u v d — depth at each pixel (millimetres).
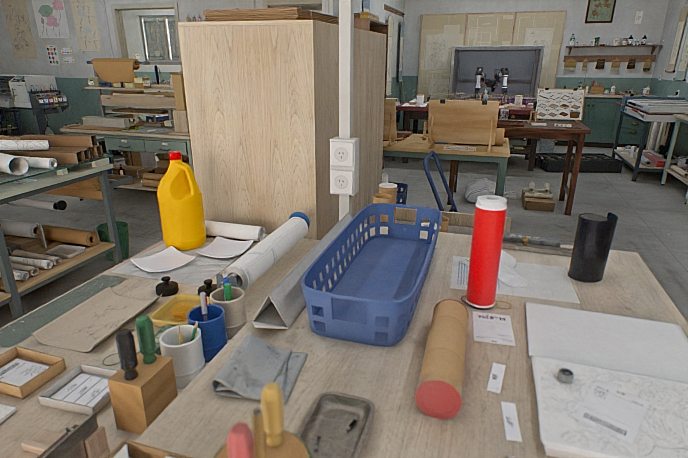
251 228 1775
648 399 773
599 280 1209
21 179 2572
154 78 10592
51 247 3252
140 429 872
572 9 7835
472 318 1039
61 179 2819
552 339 950
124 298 1370
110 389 861
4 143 2791
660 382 813
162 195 1636
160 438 713
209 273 1526
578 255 1196
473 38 8358
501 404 783
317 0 5997
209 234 1824
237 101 1798
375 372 861
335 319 938
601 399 771
